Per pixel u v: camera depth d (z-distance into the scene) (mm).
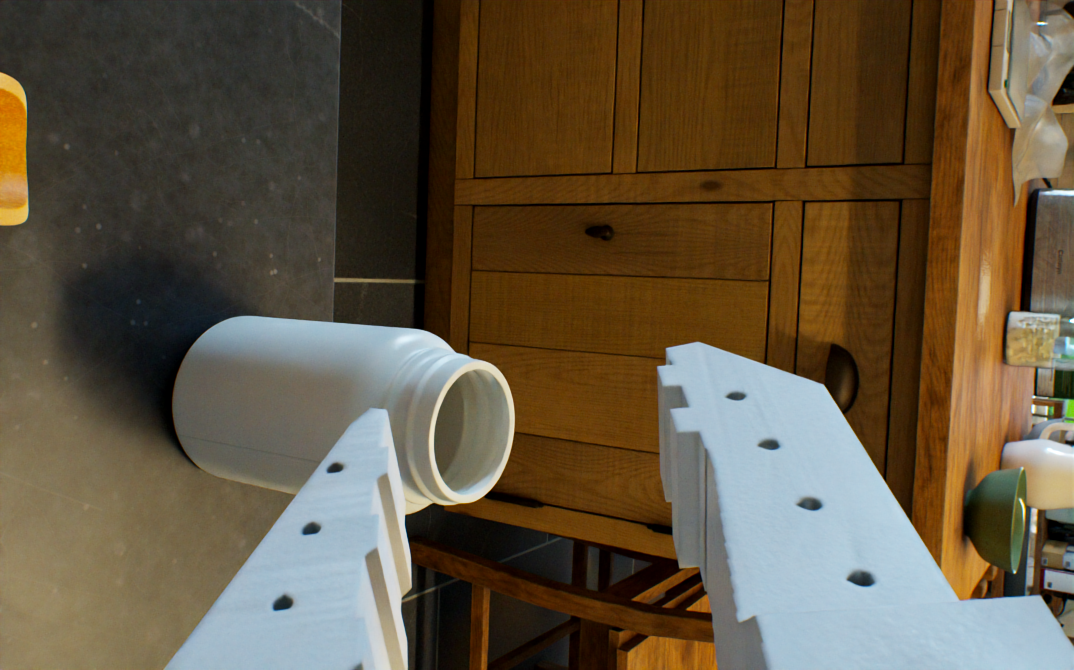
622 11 1481
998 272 1467
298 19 291
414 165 1737
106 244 243
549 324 1570
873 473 86
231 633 78
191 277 265
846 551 76
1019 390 1781
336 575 83
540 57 1568
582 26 1522
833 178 1305
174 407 258
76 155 235
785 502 83
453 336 1683
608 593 1613
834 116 1303
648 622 1497
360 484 95
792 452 90
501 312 1624
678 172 1435
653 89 1455
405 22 1695
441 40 1746
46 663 237
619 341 1498
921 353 1219
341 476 97
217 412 248
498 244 1624
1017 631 56
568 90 1539
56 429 235
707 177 1409
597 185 1513
